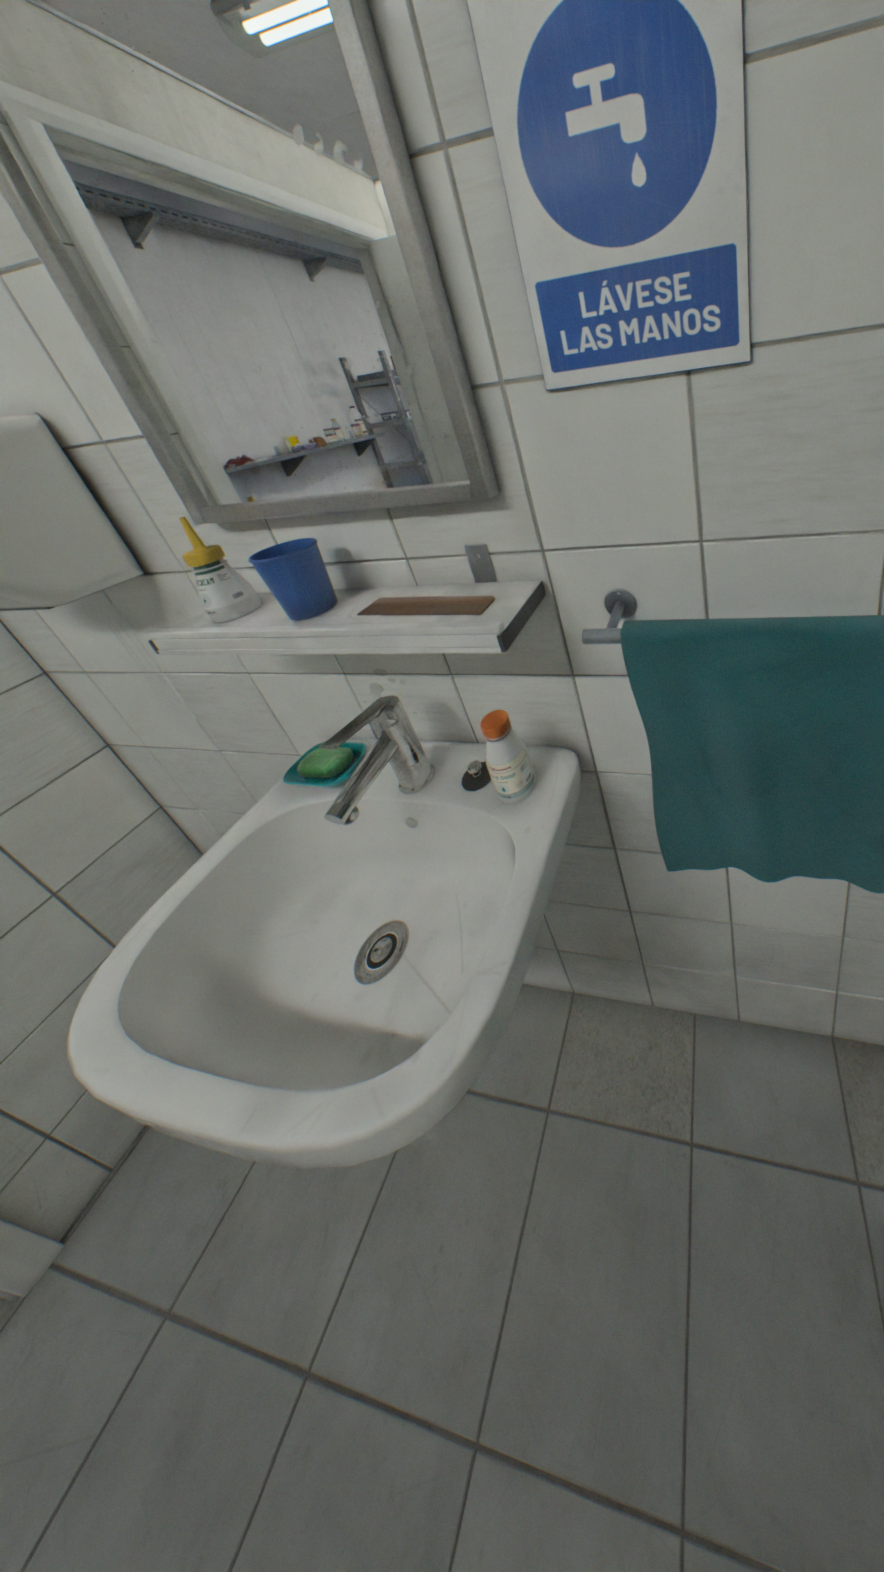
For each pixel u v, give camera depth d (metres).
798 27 0.308
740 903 0.768
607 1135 0.837
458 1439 0.612
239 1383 0.668
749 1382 0.620
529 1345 0.664
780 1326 0.652
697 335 0.396
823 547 0.467
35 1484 0.622
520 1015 1.013
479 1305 0.699
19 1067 0.775
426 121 0.368
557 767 0.632
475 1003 0.401
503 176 0.370
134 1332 0.717
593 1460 0.588
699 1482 0.569
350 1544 0.563
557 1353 0.656
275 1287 0.738
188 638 0.526
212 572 0.541
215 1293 0.740
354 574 0.595
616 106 0.339
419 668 0.653
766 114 0.330
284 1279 0.743
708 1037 0.940
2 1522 0.602
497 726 0.548
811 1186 0.757
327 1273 0.743
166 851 0.991
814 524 0.458
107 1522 0.594
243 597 0.563
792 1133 0.810
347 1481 0.597
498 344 0.435
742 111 0.328
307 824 0.644
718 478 0.454
